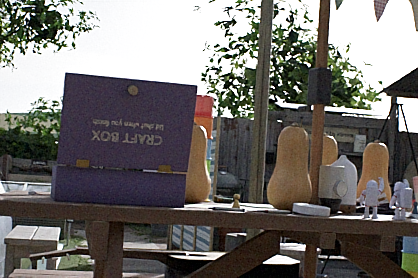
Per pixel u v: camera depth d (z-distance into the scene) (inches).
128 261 266.10
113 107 68.49
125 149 69.62
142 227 438.64
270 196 78.90
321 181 79.94
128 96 68.61
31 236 156.59
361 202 75.59
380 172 97.16
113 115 68.65
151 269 247.83
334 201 79.12
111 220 67.26
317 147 85.65
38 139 484.29
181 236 278.02
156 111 69.58
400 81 315.64
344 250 86.08
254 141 157.11
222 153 315.58
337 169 79.30
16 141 484.22
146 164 70.45
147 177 71.01
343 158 85.85
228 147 317.21
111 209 67.27
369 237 75.26
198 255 111.52
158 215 68.12
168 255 104.69
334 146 91.47
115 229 68.90
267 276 101.68
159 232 383.06
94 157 69.06
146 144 70.02
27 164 472.57
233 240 209.26
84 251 101.91
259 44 158.37
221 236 226.48
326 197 79.22
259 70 157.77
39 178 440.20
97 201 69.65
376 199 74.16
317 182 85.49
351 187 84.66
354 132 327.24
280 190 77.81
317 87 85.49
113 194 70.08
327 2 86.53
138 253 103.66
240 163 317.57
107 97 68.15
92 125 68.36
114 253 67.75
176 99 69.81
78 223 438.10
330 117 321.87
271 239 84.08
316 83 85.65
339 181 78.90
